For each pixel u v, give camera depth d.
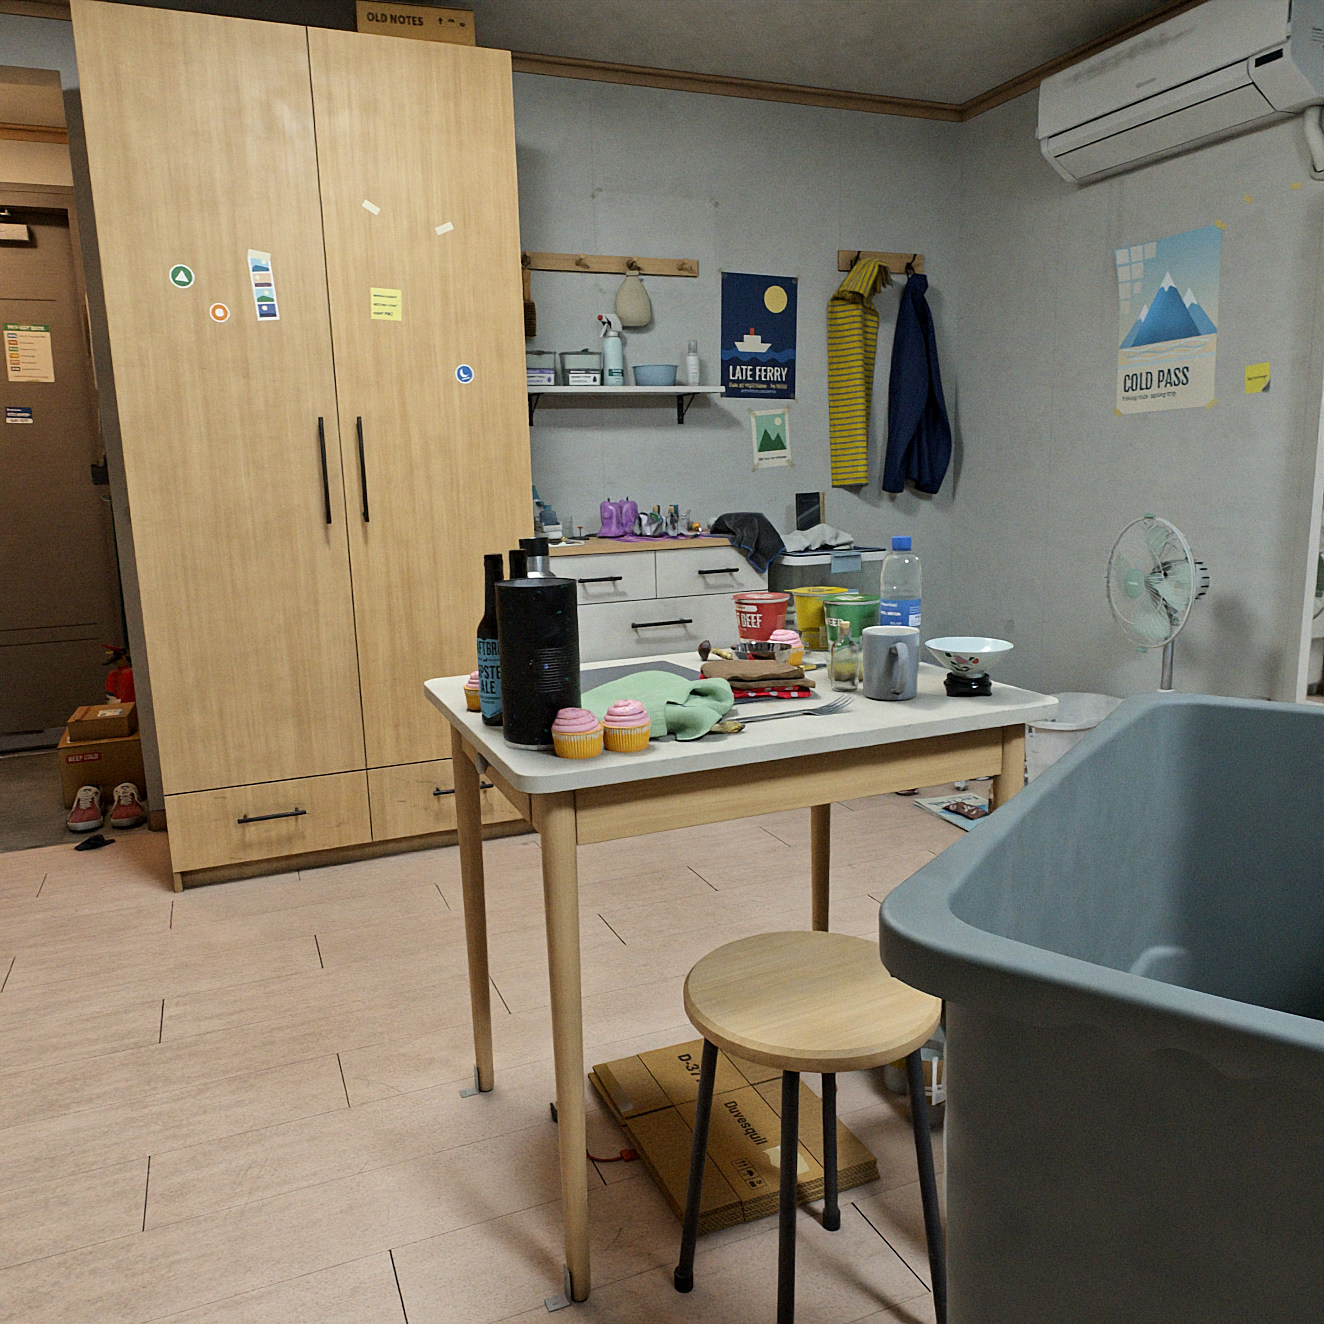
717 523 3.404
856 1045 1.118
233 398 2.587
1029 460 3.755
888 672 1.480
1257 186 2.862
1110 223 3.327
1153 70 2.885
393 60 2.602
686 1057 1.866
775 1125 1.667
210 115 2.472
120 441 3.030
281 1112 1.788
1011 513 3.865
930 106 3.817
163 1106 1.815
